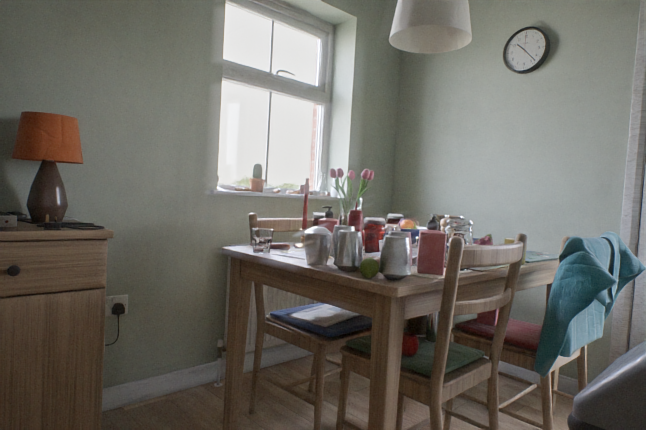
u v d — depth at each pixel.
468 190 2.787
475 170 2.755
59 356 1.390
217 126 2.211
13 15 1.615
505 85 2.625
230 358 1.749
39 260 1.334
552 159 2.434
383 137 3.095
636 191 2.148
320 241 1.427
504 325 1.546
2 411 1.298
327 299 1.375
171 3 2.008
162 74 2.003
